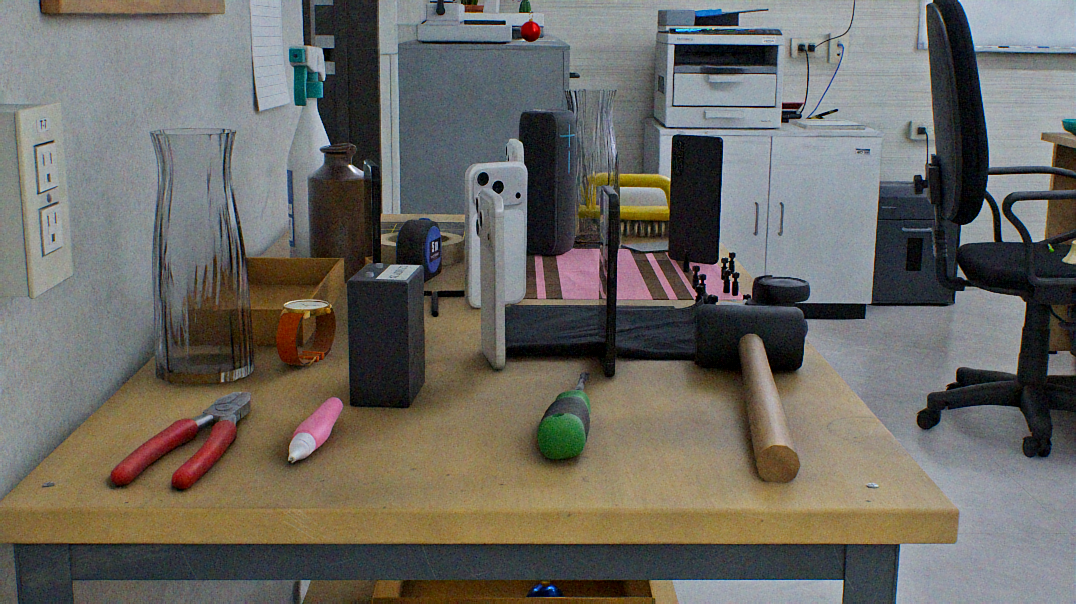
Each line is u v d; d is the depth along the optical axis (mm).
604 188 1073
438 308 1302
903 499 807
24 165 777
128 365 1120
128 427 930
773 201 4584
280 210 1837
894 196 4862
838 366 4093
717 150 1521
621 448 896
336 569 816
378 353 973
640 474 846
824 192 4580
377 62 3000
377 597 1509
